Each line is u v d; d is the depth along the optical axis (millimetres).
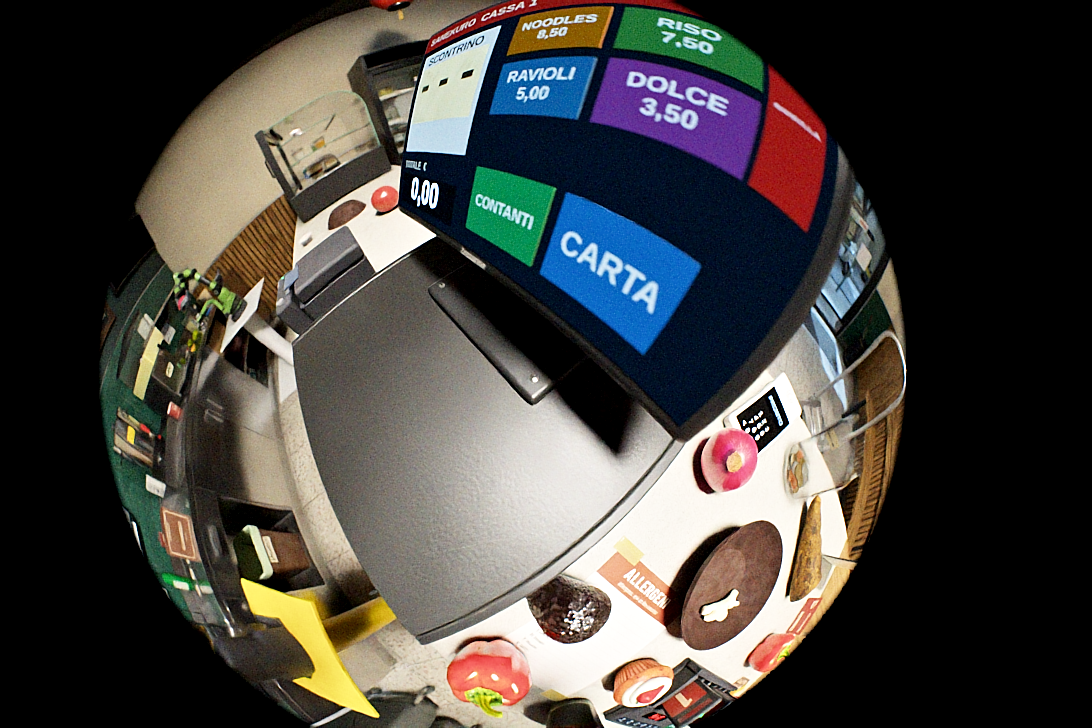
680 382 90
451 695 488
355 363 247
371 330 266
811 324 1184
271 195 1249
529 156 102
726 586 141
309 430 216
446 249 319
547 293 133
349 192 930
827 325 1121
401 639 722
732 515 192
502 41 59
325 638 178
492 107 97
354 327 274
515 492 172
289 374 1634
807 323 1201
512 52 62
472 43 70
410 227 562
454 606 131
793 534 129
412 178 197
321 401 231
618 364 114
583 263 107
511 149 107
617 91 51
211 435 631
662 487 235
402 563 151
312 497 1158
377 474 189
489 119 106
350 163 788
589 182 87
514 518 163
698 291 73
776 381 220
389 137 1283
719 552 172
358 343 260
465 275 268
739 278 57
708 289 69
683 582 169
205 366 752
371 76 731
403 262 320
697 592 154
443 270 297
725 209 51
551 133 86
